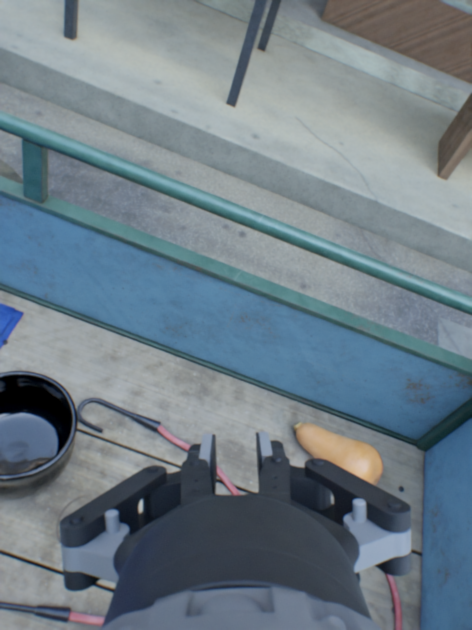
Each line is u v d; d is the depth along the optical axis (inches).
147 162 75.17
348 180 76.38
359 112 88.90
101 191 69.29
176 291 26.13
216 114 77.03
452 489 26.14
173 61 82.28
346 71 96.44
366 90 94.23
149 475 9.39
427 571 25.60
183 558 5.23
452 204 80.18
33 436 24.52
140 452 26.08
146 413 27.18
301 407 29.96
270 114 80.99
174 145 77.17
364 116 88.57
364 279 73.25
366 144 83.52
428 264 79.05
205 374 29.50
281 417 29.22
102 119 76.97
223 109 78.28
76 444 25.30
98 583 22.18
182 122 74.22
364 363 26.72
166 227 68.70
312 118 83.66
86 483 24.38
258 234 72.71
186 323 27.76
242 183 78.24
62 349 28.00
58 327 28.70
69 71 73.37
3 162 67.49
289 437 28.63
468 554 23.10
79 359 27.93
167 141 76.97
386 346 25.44
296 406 29.91
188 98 77.47
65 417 24.10
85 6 84.73
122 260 25.43
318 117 84.33
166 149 77.99
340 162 78.54
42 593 21.41
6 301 28.76
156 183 21.64
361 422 30.52
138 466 25.49
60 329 28.67
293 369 28.45
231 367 29.65
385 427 30.34
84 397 26.77
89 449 25.33
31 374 23.08
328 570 5.38
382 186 77.86
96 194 68.73
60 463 22.16
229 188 76.76
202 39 88.83
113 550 7.64
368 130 86.23
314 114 84.54
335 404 29.87
